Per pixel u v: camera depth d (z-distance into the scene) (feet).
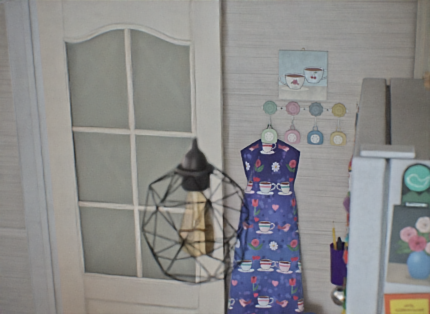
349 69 11.004
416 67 10.136
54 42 11.196
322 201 11.675
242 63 11.254
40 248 12.471
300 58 11.054
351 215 5.299
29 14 11.279
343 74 11.041
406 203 5.162
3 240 15.128
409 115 6.058
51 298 12.675
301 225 11.852
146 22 10.818
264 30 11.051
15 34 11.440
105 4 10.864
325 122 11.299
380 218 5.266
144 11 10.776
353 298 5.477
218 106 10.966
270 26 11.019
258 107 11.410
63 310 12.566
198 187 4.251
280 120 11.409
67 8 11.000
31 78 11.563
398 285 5.383
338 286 7.799
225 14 11.081
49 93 11.456
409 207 5.177
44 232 12.322
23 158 12.035
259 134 11.531
